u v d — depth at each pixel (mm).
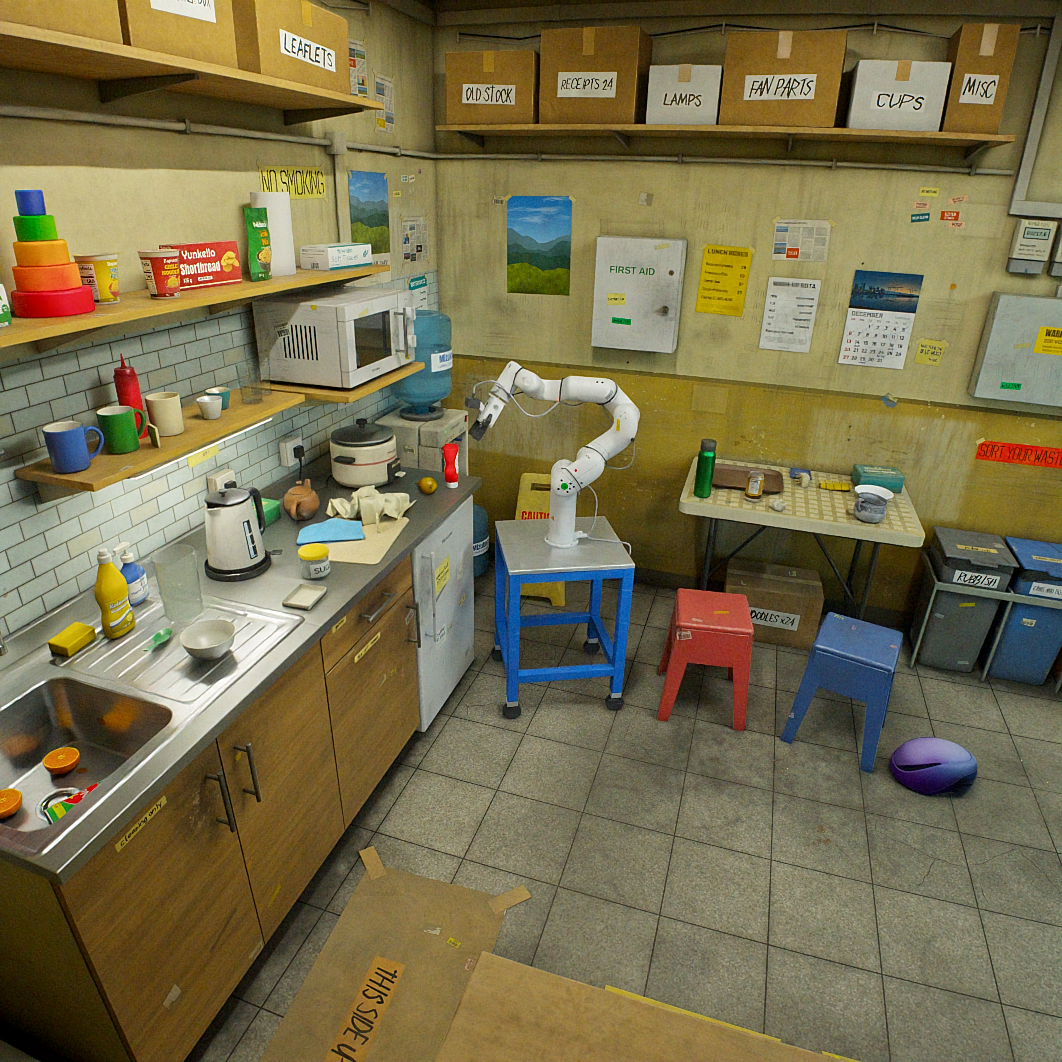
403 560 2230
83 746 1588
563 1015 289
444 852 2174
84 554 1747
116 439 1610
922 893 2055
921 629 3005
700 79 2510
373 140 2684
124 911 1286
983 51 2245
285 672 1695
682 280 3041
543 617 3023
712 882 2093
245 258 2131
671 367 3239
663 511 3534
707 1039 281
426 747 2593
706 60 2711
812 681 2530
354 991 1767
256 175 2113
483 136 3085
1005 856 2173
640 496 3540
